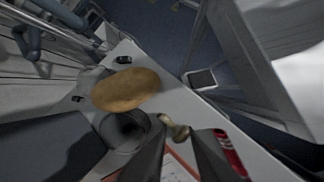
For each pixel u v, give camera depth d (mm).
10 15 117
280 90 78
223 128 95
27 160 86
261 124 724
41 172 85
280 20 78
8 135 92
